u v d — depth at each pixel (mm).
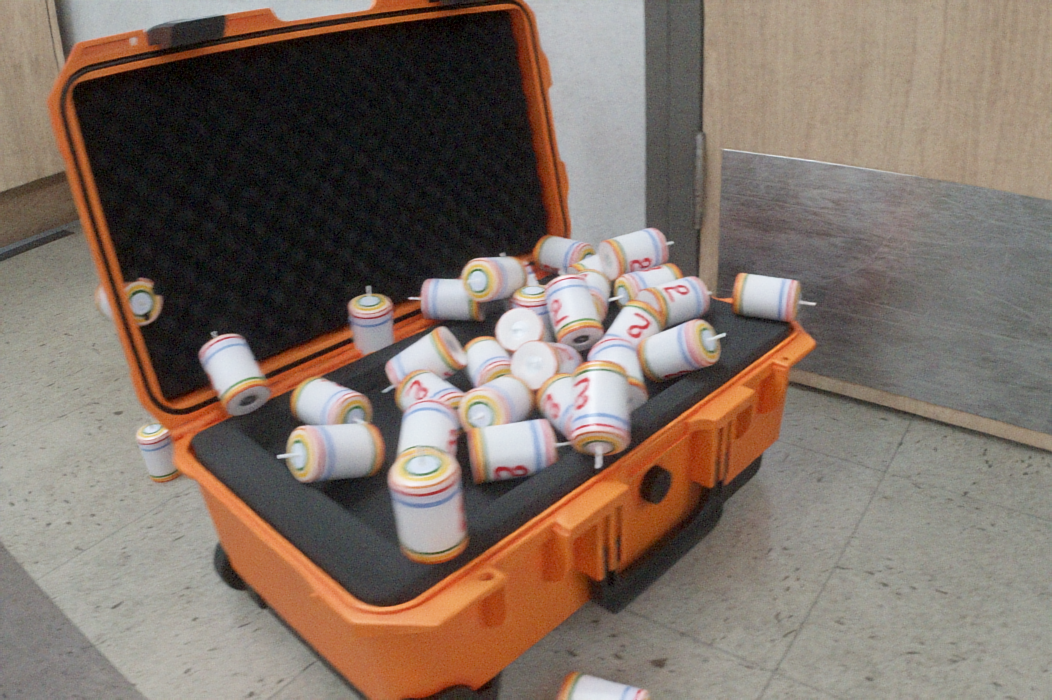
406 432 563
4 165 1597
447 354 653
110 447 907
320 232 724
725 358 679
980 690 531
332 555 481
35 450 907
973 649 567
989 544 672
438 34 774
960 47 671
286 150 685
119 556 727
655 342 658
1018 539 673
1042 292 716
